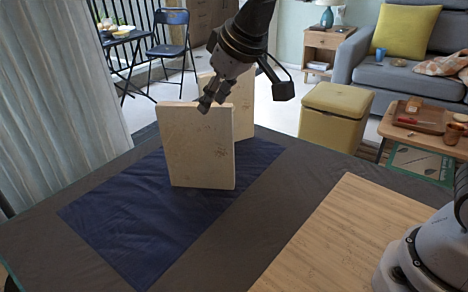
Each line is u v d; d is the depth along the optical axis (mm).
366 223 516
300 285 424
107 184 655
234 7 4771
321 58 3098
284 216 556
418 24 2124
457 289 311
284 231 526
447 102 1913
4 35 1217
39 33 1248
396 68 2095
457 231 301
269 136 803
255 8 319
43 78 1337
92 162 1765
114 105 1706
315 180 641
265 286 425
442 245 309
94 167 1787
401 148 1693
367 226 510
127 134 1852
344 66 2212
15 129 1317
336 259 458
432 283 322
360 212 538
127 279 457
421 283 330
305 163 694
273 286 424
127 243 516
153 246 508
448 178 1458
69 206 600
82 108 1512
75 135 1518
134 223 554
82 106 1614
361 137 1945
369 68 2128
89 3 1517
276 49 3448
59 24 1310
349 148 1747
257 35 348
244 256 485
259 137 801
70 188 649
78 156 1595
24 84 1254
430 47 2254
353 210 543
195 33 4210
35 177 1503
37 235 540
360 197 571
